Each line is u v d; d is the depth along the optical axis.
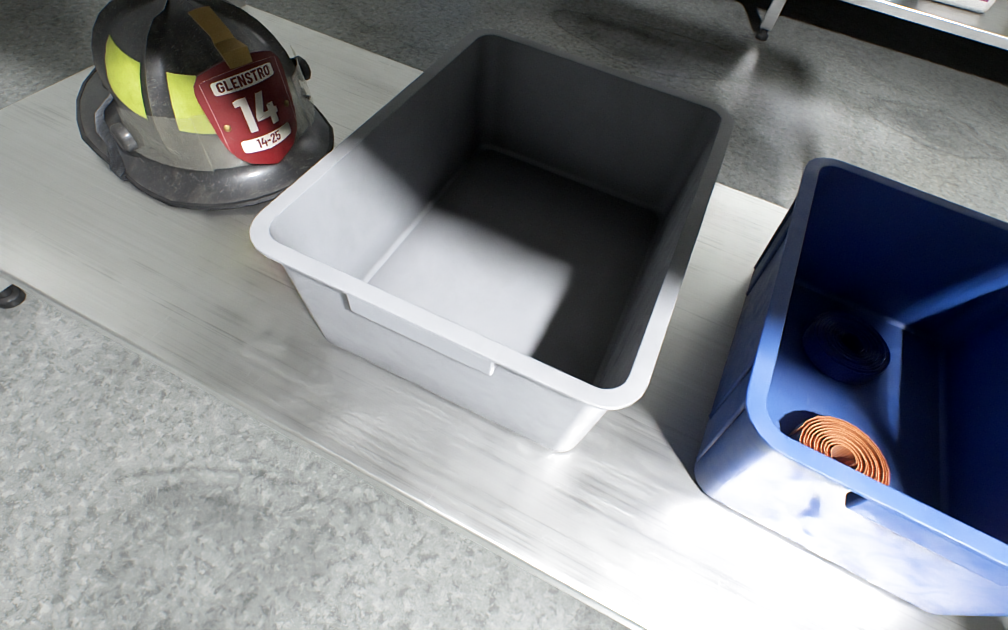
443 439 0.512
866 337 0.614
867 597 0.468
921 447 0.562
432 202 0.703
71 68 1.200
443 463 0.498
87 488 0.676
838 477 0.353
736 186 1.211
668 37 1.627
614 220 0.724
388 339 0.473
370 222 0.581
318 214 0.491
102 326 0.546
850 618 0.456
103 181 0.668
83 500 0.667
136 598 0.611
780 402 0.576
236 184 0.655
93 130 0.689
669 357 0.601
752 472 0.424
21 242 0.597
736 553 0.478
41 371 0.763
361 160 0.523
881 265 0.626
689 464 0.525
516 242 0.678
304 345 0.558
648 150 0.690
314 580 0.642
